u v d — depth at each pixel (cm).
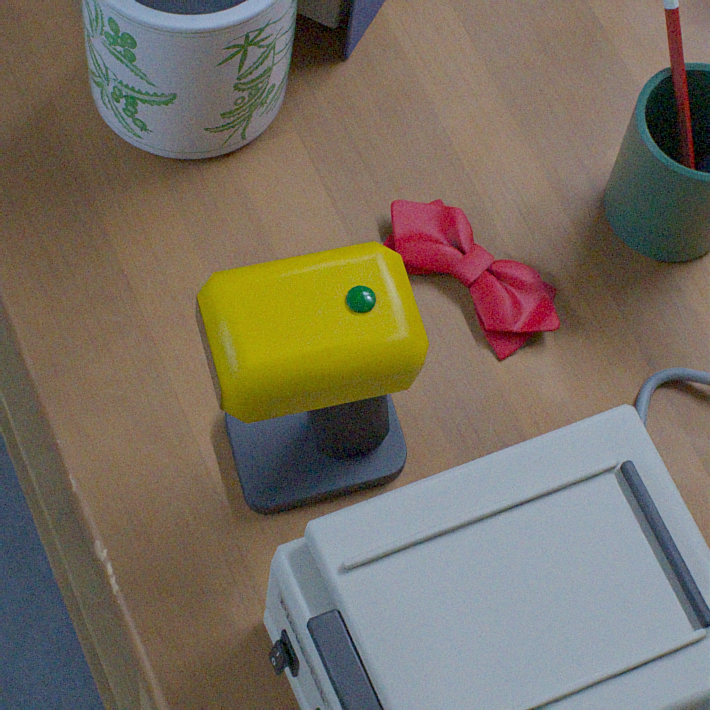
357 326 80.1
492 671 77.7
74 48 105.2
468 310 99.5
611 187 101.1
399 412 96.3
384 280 81.3
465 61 107.2
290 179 102.4
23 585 188.2
